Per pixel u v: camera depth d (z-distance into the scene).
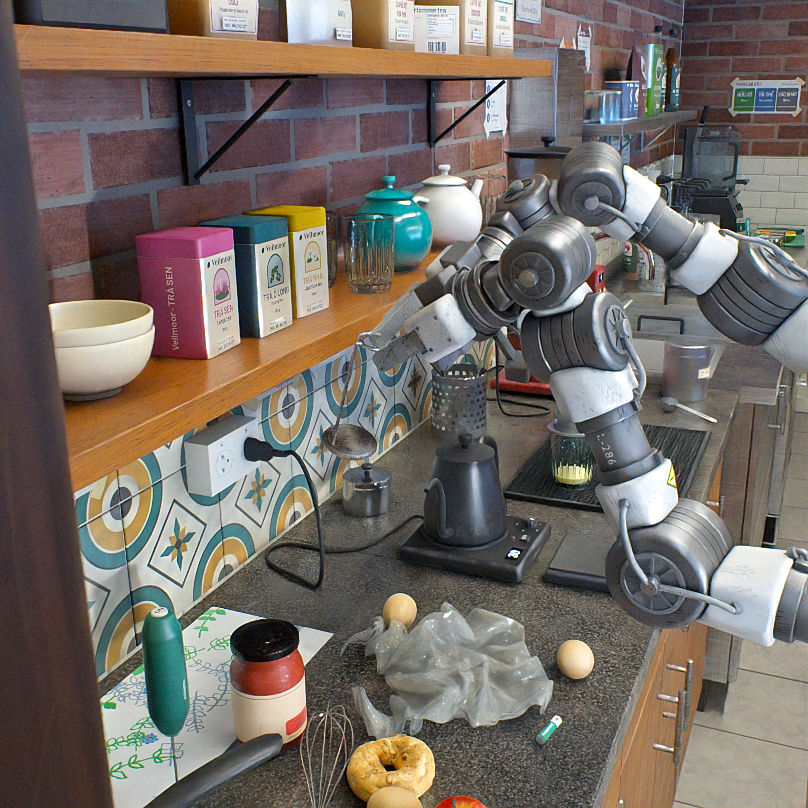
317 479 1.634
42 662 0.133
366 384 1.772
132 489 1.186
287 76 1.122
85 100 1.048
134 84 1.118
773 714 2.536
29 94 0.975
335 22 1.216
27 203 0.121
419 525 1.567
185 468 1.282
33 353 0.125
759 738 2.446
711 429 1.982
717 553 0.868
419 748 0.991
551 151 2.043
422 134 1.894
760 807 2.213
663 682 1.640
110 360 0.874
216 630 1.269
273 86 1.388
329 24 1.207
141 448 0.843
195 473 1.279
